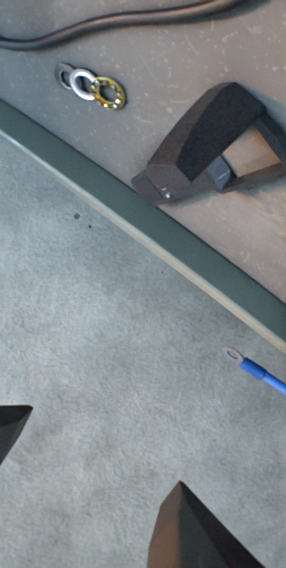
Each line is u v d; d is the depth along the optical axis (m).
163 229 0.290
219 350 0.328
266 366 0.328
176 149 0.166
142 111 0.237
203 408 0.309
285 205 0.222
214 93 0.181
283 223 0.232
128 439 0.293
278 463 0.300
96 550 0.260
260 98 0.184
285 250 0.246
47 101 0.282
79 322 0.321
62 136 0.302
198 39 0.180
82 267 0.338
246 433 0.306
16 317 0.315
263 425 0.310
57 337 0.314
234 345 0.331
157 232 0.289
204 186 0.238
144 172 0.261
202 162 0.165
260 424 0.310
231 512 0.282
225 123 0.174
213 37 0.175
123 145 0.269
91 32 0.213
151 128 0.243
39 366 0.304
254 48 0.167
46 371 0.303
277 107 0.182
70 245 0.343
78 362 0.309
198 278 0.282
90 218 0.355
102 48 0.218
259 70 0.174
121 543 0.264
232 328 0.336
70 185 0.297
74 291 0.329
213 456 0.297
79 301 0.327
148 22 0.180
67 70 0.243
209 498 0.284
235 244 0.271
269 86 0.177
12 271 0.328
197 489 0.286
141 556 0.262
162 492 0.282
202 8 0.159
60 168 0.298
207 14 0.160
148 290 0.338
